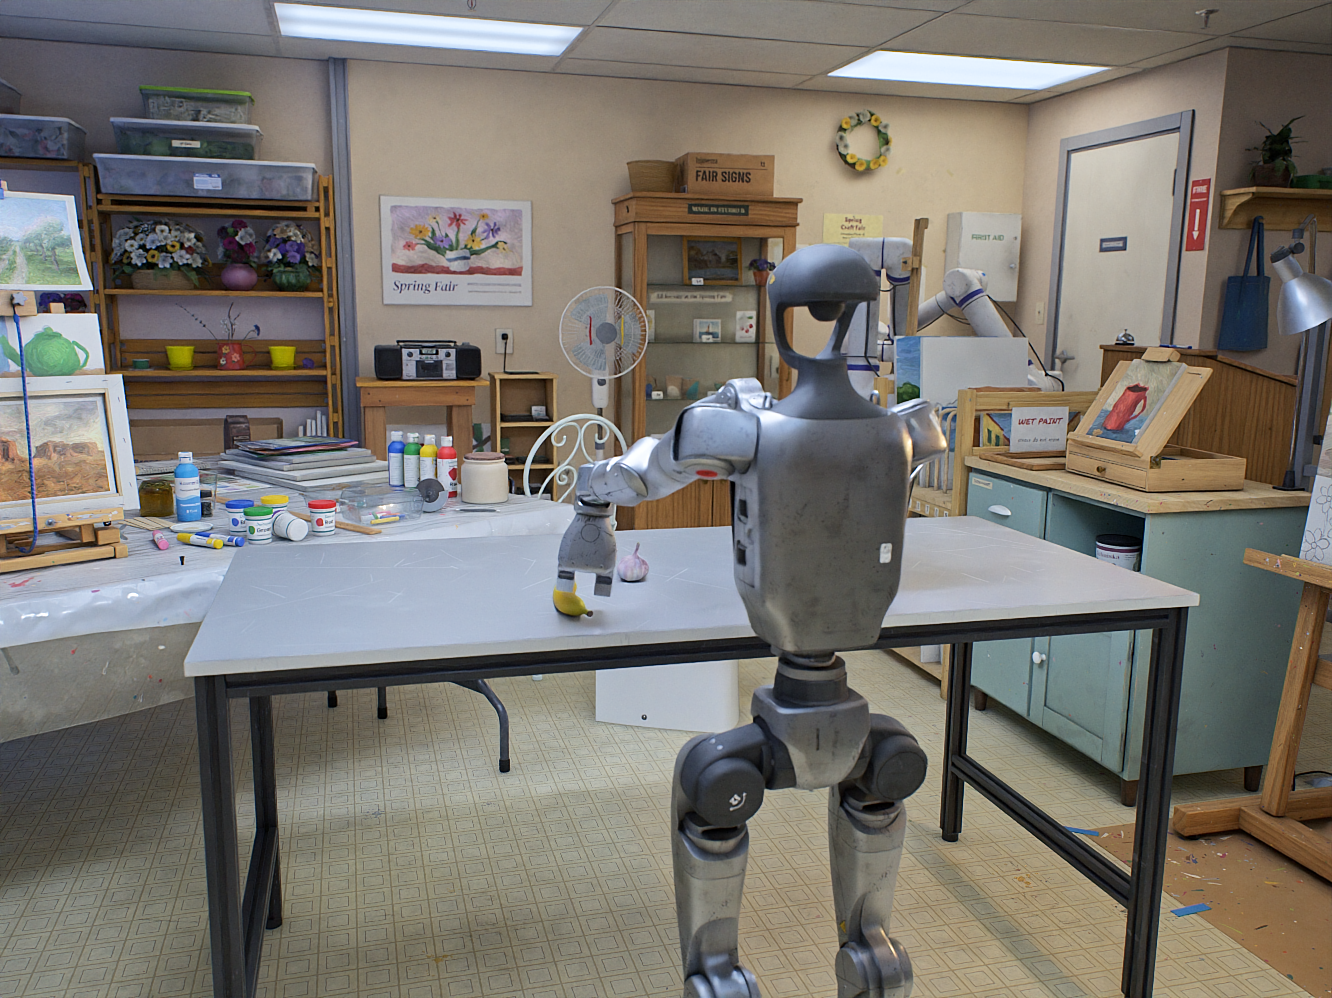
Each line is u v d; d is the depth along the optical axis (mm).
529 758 3111
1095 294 5549
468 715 3428
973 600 1832
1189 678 2793
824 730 1372
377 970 2125
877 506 1329
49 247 2243
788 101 5662
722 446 1291
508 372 5150
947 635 1786
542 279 5484
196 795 2861
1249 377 3762
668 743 3228
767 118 5648
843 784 1517
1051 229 5871
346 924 2279
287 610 1727
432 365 4989
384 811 2781
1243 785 2997
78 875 2464
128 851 2571
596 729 3327
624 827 2709
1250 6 4044
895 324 5097
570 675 3805
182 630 4272
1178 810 2683
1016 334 6209
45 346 2234
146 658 3938
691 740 1437
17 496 2184
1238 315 4866
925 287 6045
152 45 4881
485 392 5504
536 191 5403
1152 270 5155
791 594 1318
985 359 3859
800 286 1283
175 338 5159
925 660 3742
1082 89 5586
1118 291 5385
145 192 4710
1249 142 4786
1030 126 6017
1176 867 2551
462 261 5351
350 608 1741
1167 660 1907
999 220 5930
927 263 6024
